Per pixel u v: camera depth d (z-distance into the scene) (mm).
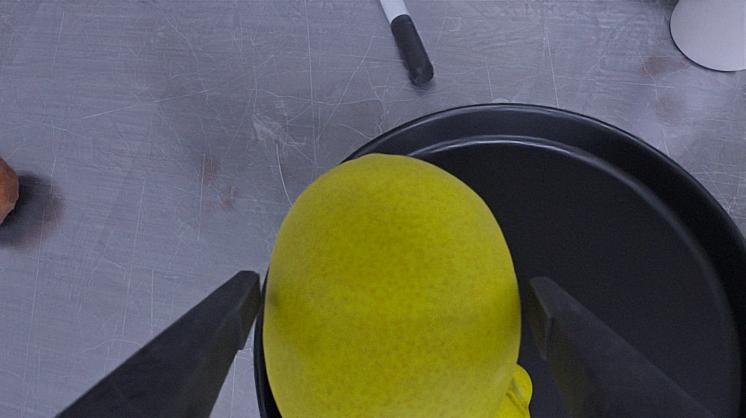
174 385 90
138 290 346
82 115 398
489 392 119
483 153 333
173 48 402
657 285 292
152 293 344
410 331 112
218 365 107
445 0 372
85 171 382
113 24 420
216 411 314
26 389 339
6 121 409
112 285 350
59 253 365
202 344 102
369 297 115
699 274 290
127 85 399
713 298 285
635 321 288
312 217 131
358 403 112
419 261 118
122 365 95
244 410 311
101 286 352
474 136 333
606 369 94
